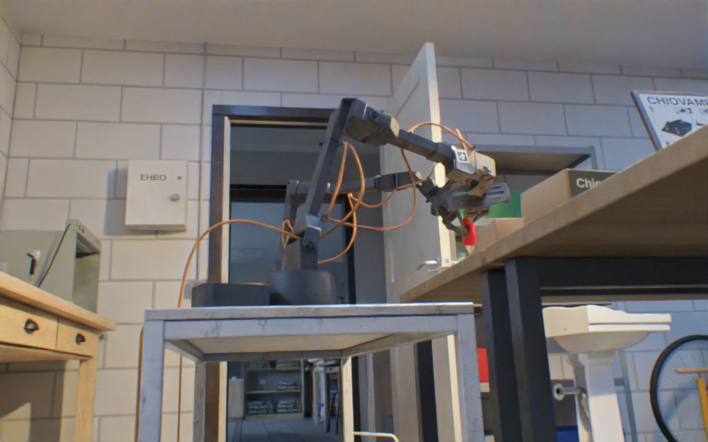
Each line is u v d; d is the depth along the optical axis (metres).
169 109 3.561
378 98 3.801
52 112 3.443
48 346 2.241
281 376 10.000
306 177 5.358
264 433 7.140
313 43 3.754
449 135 3.816
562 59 4.063
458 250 3.626
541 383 0.952
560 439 3.079
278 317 0.870
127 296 3.254
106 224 3.332
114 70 3.568
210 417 3.151
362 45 3.798
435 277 1.344
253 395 9.853
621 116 4.059
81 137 3.435
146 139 3.493
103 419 3.081
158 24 3.494
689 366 3.674
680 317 3.748
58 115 3.444
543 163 3.723
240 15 3.438
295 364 9.813
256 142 5.280
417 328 0.901
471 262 1.130
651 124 1.162
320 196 1.161
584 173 0.898
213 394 3.182
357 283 5.186
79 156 3.405
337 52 3.838
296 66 3.767
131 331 3.211
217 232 3.405
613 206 0.713
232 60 3.708
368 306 0.895
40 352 2.229
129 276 3.281
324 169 1.179
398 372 3.245
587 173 0.899
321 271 1.080
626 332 2.638
